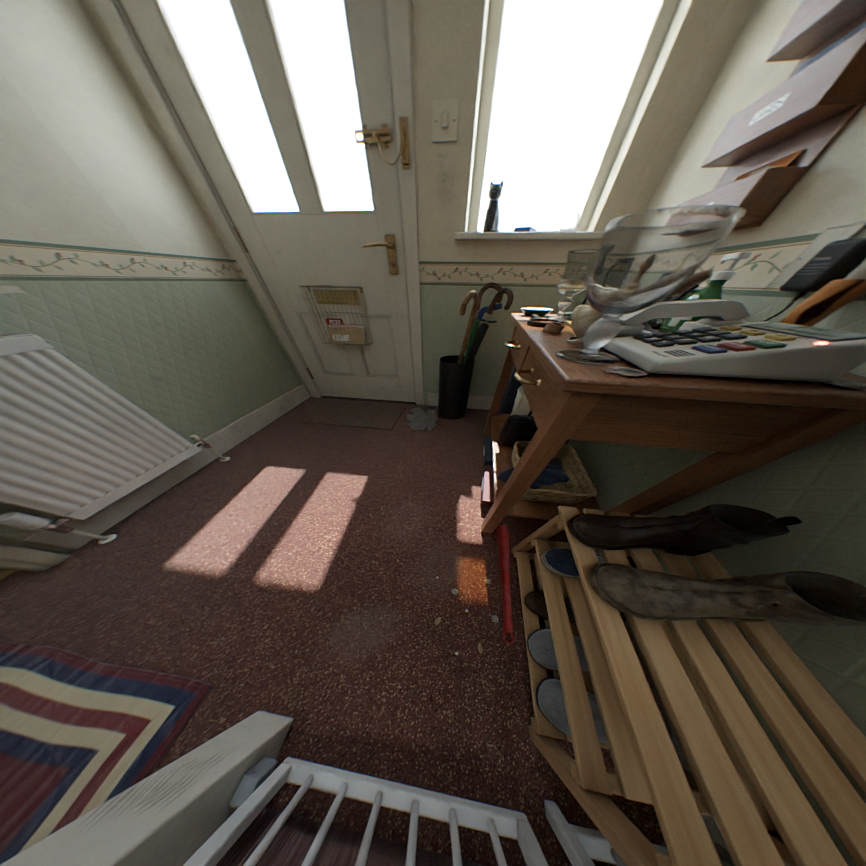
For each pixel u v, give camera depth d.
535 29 0.628
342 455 1.195
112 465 0.765
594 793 0.302
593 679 0.388
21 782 0.410
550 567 0.519
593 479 0.837
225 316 1.101
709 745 0.240
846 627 0.282
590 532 0.408
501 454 0.921
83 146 0.660
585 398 0.300
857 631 0.274
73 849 0.210
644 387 0.258
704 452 0.477
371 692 0.509
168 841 0.252
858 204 0.327
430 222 0.891
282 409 1.531
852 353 0.225
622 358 0.340
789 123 0.378
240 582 0.689
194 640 0.577
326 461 1.154
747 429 0.319
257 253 1.059
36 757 0.430
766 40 0.489
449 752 0.445
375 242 0.935
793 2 0.450
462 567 0.735
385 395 1.688
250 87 0.713
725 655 0.304
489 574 0.718
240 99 0.733
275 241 1.013
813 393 0.240
